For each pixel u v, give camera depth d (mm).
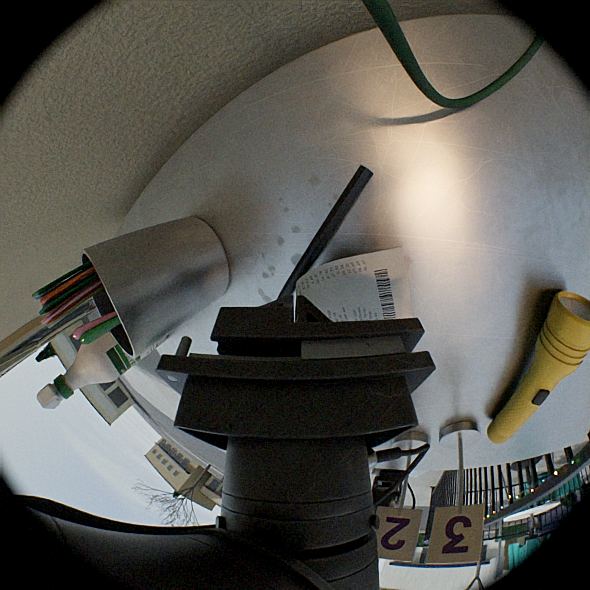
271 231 156
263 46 100
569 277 67
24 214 101
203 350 290
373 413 55
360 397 60
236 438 58
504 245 90
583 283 60
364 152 106
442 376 146
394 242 123
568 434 83
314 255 141
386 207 116
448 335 131
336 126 104
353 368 64
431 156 91
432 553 58
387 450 76
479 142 73
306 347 74
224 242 180
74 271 92
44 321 62
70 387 170
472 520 67
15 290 205
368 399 59
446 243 108
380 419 53
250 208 155
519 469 270
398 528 103
